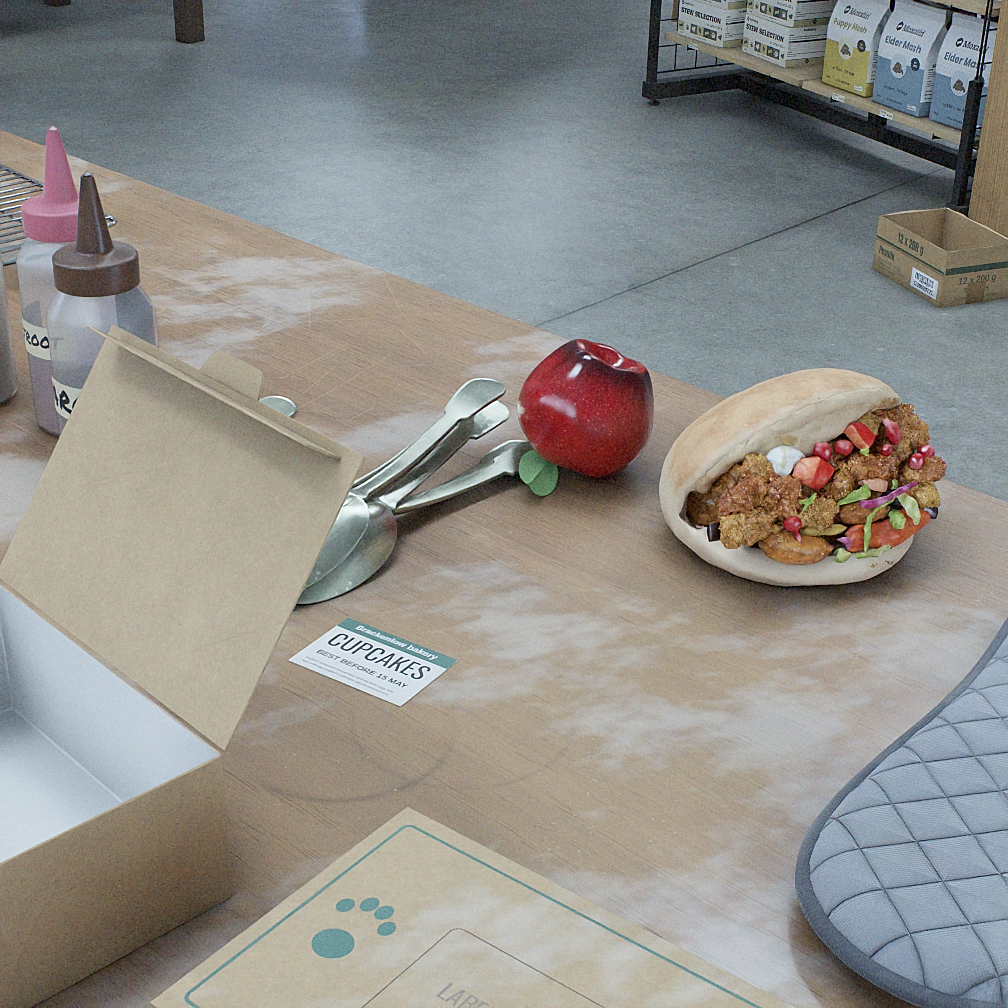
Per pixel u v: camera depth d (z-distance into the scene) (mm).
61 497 701
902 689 775
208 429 656
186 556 646
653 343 3479
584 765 719
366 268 1258
